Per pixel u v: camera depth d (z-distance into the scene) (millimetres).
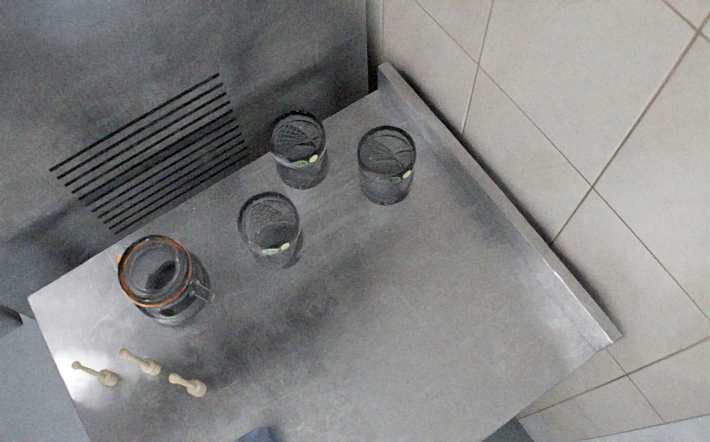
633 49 502
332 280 844
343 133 940
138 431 771
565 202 748
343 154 924
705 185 512
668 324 683
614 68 537
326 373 792
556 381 773
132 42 676
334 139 936
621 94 548
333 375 791
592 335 767
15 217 788
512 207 811
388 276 842
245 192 906
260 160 927
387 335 809
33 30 584
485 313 815
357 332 812
